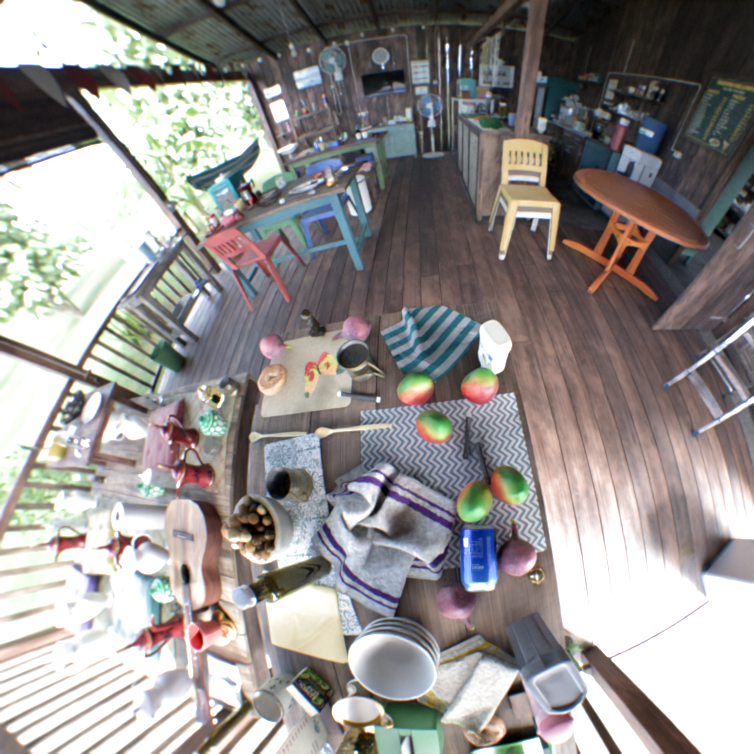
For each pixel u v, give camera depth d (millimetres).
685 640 667
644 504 1093
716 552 905
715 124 811
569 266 1887
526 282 1763
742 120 614
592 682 632
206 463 689
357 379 554
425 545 384
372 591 362
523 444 512
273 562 365
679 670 573
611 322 1631
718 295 1225
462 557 364
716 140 886
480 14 1161
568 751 168
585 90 1926
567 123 2471
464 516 380
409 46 1556
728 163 909
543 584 385
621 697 374
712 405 1121
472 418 535
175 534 474
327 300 1662
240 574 567
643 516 1063
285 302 1667
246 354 1447
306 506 430
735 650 544
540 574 392
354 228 2125
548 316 1621
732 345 1523
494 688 254
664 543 983
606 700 558
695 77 698
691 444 1236
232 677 309
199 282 1522
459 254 1894
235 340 1505
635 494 1120
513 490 393
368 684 200
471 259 1866
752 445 1208
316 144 1852
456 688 257
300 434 498
